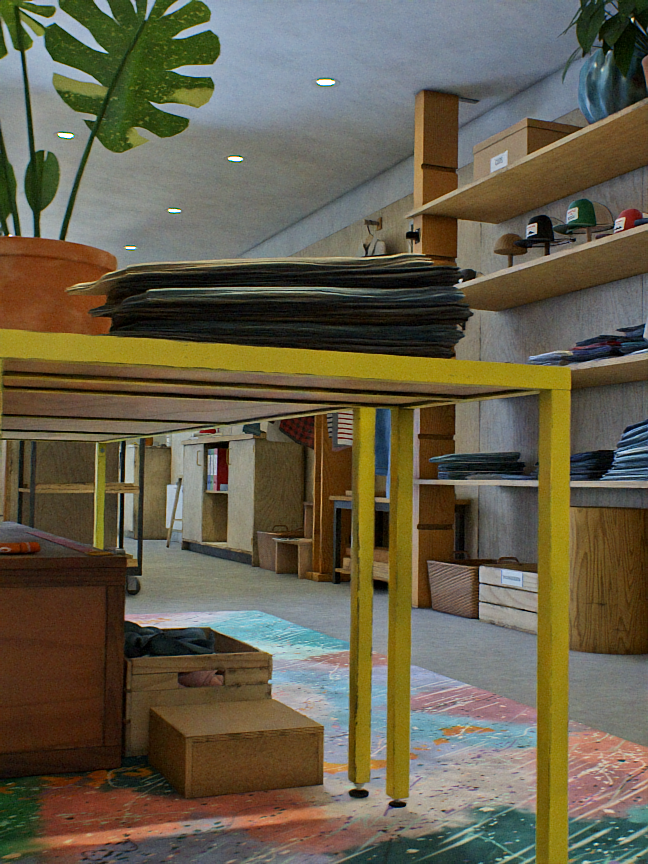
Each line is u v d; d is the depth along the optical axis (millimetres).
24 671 2074
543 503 1515
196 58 2125
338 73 4943
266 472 7333
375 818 1845
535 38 4521
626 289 4366
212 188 6922
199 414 2417
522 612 4265
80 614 2119
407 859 1646
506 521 5121
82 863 1607
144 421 2636
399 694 1916
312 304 1556
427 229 5096
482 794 1998
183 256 9039
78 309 1832
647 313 4243
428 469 5051
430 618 4634
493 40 4548
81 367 1386
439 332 1684
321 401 1901
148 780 2056
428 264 1740
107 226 8009
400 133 5775
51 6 1922
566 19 4332
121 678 2139
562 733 1492
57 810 1861
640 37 3667
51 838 1716
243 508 7483
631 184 4359
